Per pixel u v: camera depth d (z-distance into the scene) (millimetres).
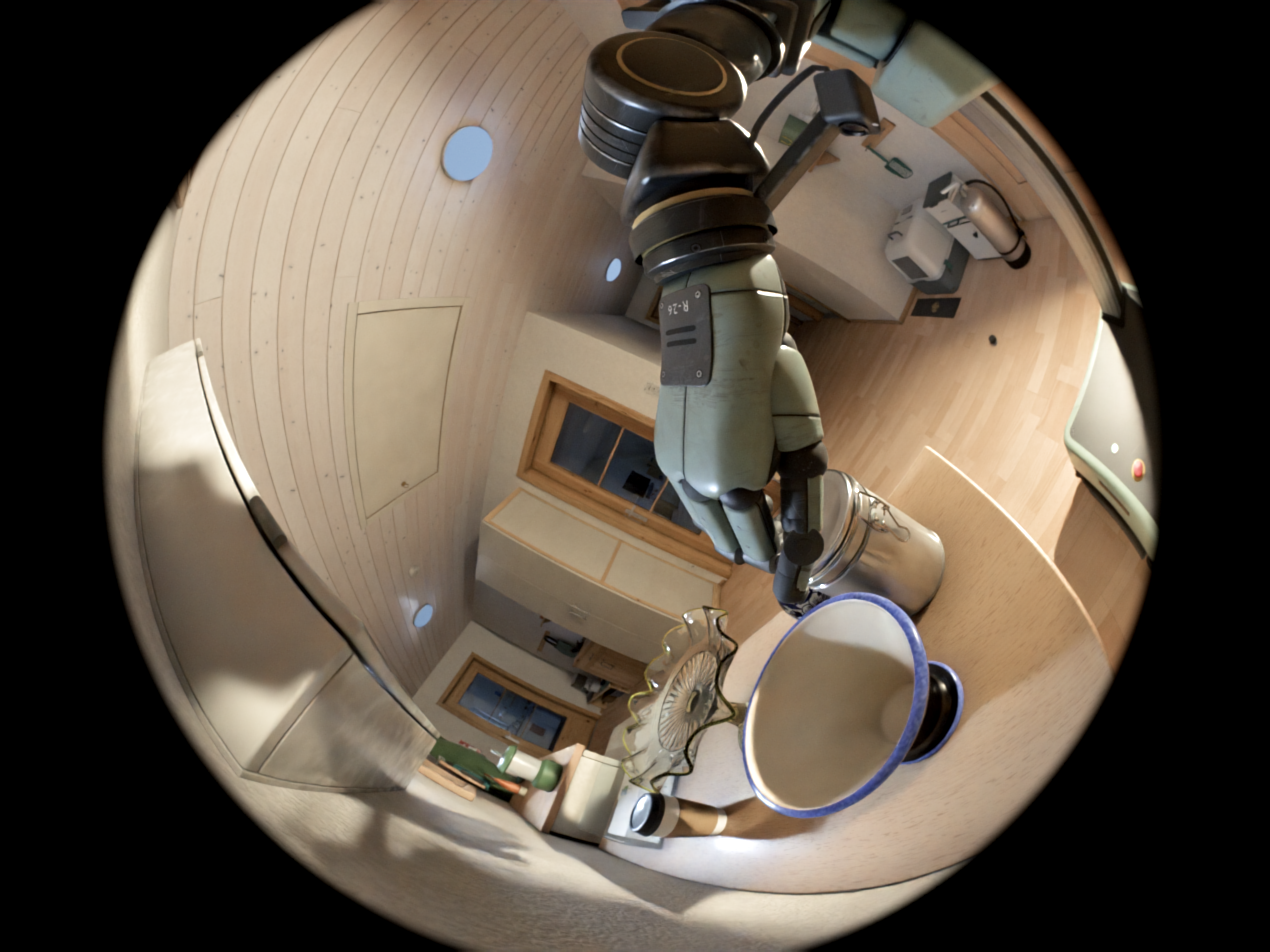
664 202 94
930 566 185
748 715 177
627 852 242
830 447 2005
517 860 103
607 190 1829
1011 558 116
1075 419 215
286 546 85
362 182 528
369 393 1137
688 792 290
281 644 54
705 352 112
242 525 72
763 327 101
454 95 517
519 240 1564
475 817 217
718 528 142
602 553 2517
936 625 163
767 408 107
